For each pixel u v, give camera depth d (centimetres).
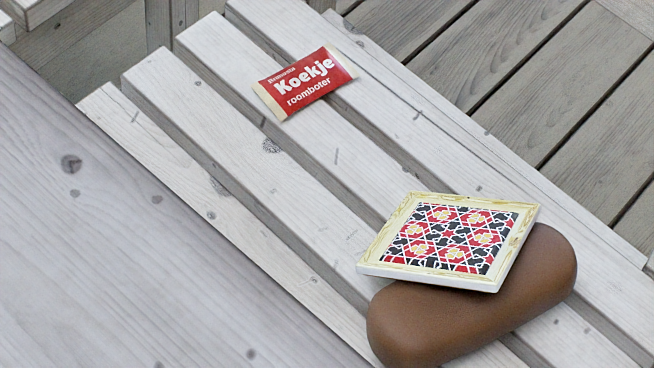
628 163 150.6
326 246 80.8
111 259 41.6
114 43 156.3
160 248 42.1
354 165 85.4
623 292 80.4
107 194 43.3
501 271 72.7
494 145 90.8
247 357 39.6
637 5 74.2
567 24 165.7
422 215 80.1
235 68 90.4
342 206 83.1
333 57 90.9
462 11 165.9
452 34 162.5
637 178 149.2
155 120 88.4
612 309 79.5
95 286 40.9
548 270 76.0
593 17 167.0
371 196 83.8
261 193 83.2
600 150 151.6
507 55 160.9
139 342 39.6
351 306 77.8
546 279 75.7
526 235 76.6
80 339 39.5
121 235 42.3
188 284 41.2
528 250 76.8
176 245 42.2
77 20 100.9
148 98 87.9
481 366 76.0
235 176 83.9
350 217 82.5
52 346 39.3
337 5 164.2
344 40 93.2
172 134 87.4
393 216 80.7
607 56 162.4
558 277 76.1
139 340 39.7
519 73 159.0
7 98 45.8
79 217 42.6
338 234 81.5
